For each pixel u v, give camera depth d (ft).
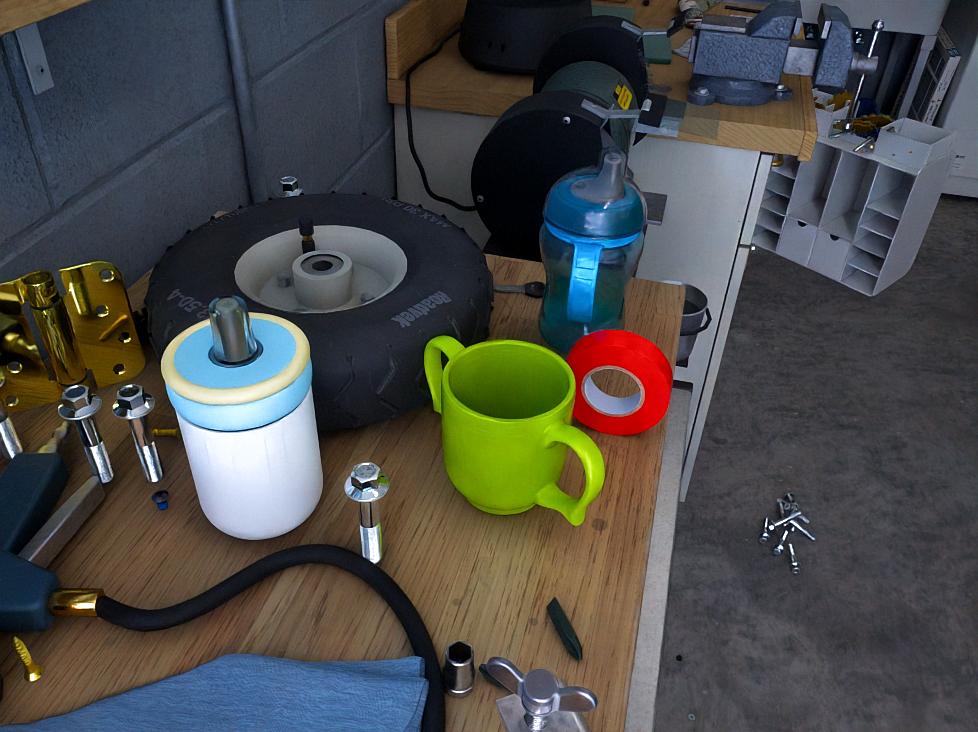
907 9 9.539
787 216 8.636
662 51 4.630
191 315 1.808
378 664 1.404
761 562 5.558
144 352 2.113
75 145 2.167
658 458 1.867
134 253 2.489
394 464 1.822
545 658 1.452
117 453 1.821
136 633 1.465
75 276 1.813
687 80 4.341
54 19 2.019
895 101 11.250
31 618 1.419
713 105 4.056
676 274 4.511
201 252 2.020
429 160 4.488
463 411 1.524
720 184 4.150
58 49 2.049
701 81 4.158
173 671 1.409
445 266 2.003
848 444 6.526
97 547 1.613
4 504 1.590
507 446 1.532
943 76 9.481
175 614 1.435
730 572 5.483
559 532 1.682
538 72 3.701
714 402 6.885
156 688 1.364
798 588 5.397
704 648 5.017
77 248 2.245
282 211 2.207
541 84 3.729
